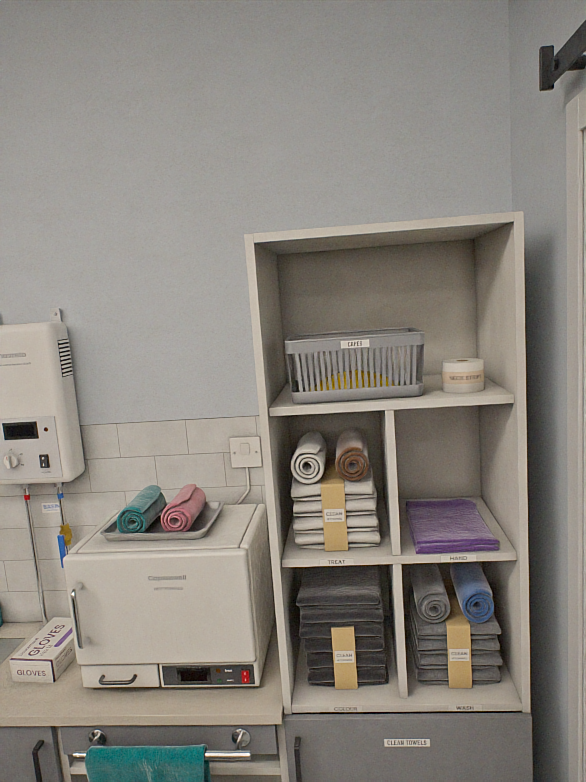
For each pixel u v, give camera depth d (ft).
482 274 4.908
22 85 5.291
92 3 5.135
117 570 4.636
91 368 5.649
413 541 4.576
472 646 4.575
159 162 5.299
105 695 4.847
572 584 4.041
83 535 5.898
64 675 5.156
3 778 4.821
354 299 5.318
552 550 4.550
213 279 5.423
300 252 5.250
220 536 4.842
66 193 5.409
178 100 5.203
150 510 5.040
